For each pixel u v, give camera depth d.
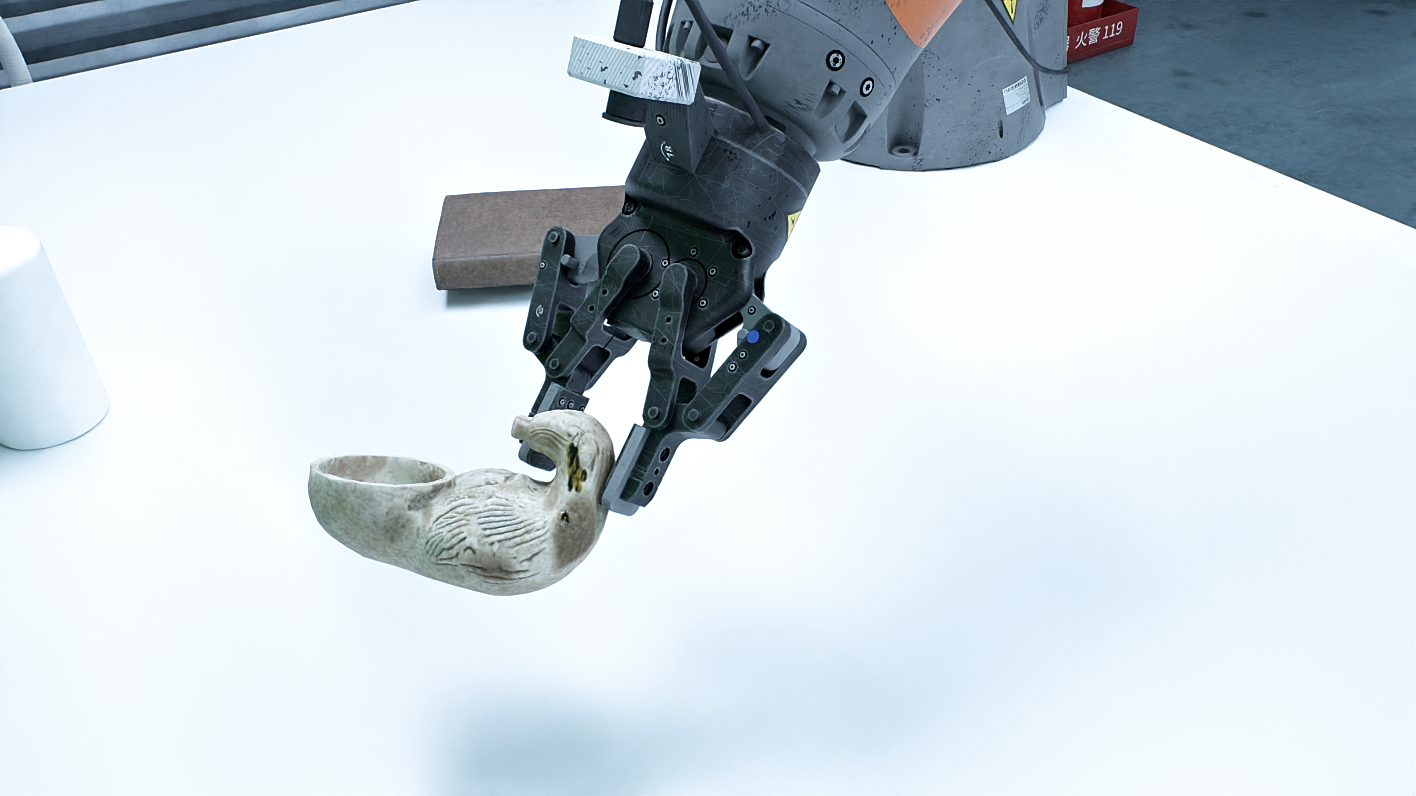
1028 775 0.524
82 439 0.751
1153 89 2.927
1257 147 2.639
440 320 0.850
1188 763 0.526
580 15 1.385
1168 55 3.107
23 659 0.602
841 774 0.528
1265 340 0.790
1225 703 0.551
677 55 0.485
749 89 0.470
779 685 0.570
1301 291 0.838
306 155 1.092
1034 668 0.572
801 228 0.942
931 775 0.526
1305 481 0.675
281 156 1.092
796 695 0.564
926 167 1.013
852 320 0.830
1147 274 0.865
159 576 0.647
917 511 0.667
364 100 1.196
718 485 0.691
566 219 0.877
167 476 0.717
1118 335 0.802
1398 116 2.744
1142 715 0.547
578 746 0.545
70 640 0.611
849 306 0.845
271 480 0.711
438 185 1.030
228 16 2.101
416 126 1.137
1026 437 0.717
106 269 0.930
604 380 0.782
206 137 1.135
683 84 0.435
